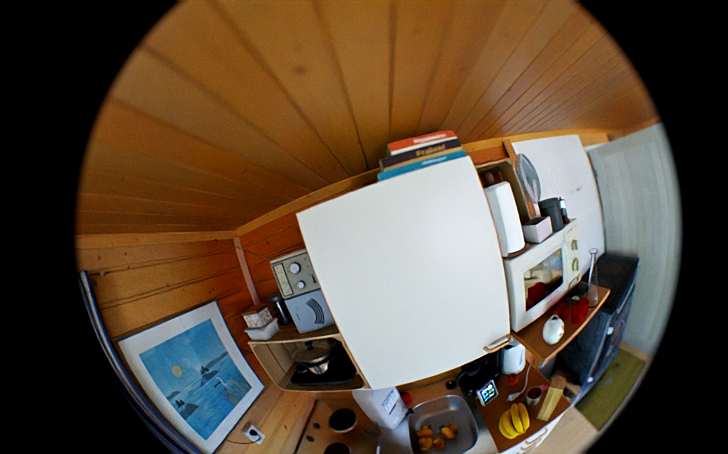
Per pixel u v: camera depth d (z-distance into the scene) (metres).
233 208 0.539
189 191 0.287
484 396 0.494
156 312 0.229
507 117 0.495
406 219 0.469
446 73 0.255
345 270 0.479
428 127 0.498
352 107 0.314
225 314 0.573
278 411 0.504
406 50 0.187
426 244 0.468
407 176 0.468
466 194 0.461
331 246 0.479
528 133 0.710
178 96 0.084
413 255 0.470
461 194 0.461
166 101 0.072
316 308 0.555
